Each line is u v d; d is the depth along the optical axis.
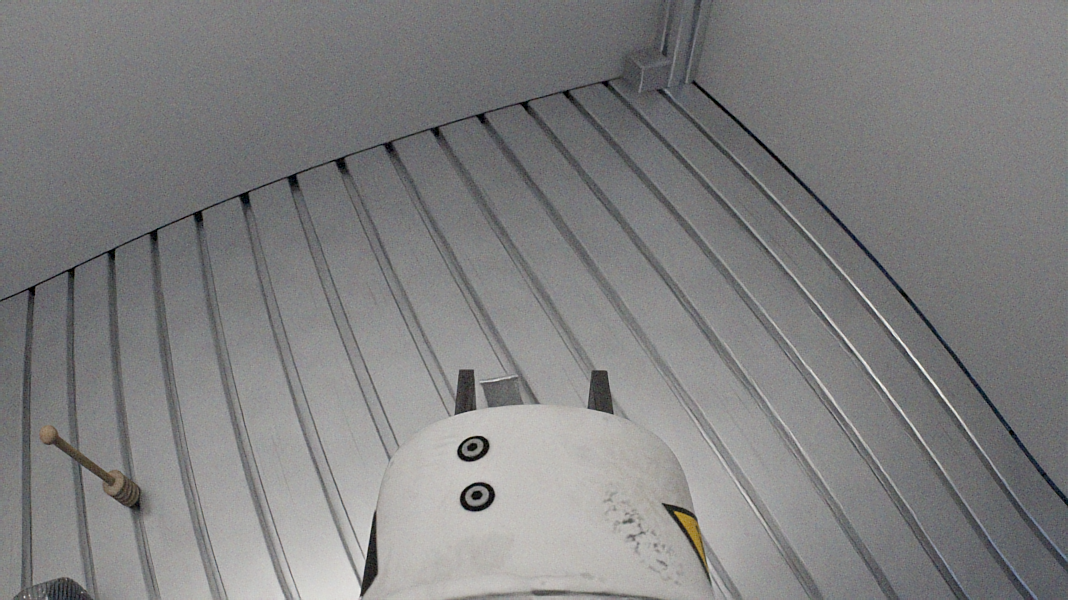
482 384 0.454
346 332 0.494
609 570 0.105
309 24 0.474
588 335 0.485
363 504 0.399
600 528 0.113
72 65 0.380
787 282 0.523
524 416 0.136
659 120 0.649
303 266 0.517
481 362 0.468
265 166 0.561
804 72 0.537
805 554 0.383
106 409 0.425
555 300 0.504
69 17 0.354
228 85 0.476
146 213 0.521
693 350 0.479
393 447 0.438
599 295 0.508
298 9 0.458
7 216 0.433
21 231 0.450
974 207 0.415
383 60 0.539
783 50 0.549
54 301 0.486
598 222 0.556
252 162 0.549
